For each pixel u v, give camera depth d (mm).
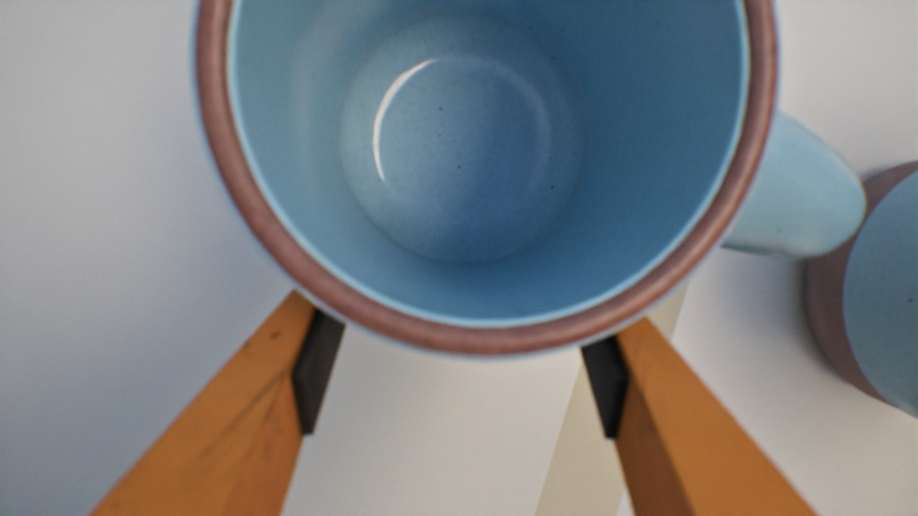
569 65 155
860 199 97
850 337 163
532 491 191
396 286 93
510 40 166
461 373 186
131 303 178
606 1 115
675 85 101
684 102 98
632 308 79
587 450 191
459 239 174
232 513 62
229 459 66
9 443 180
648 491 74
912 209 148
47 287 176
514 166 175
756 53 78
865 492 198
